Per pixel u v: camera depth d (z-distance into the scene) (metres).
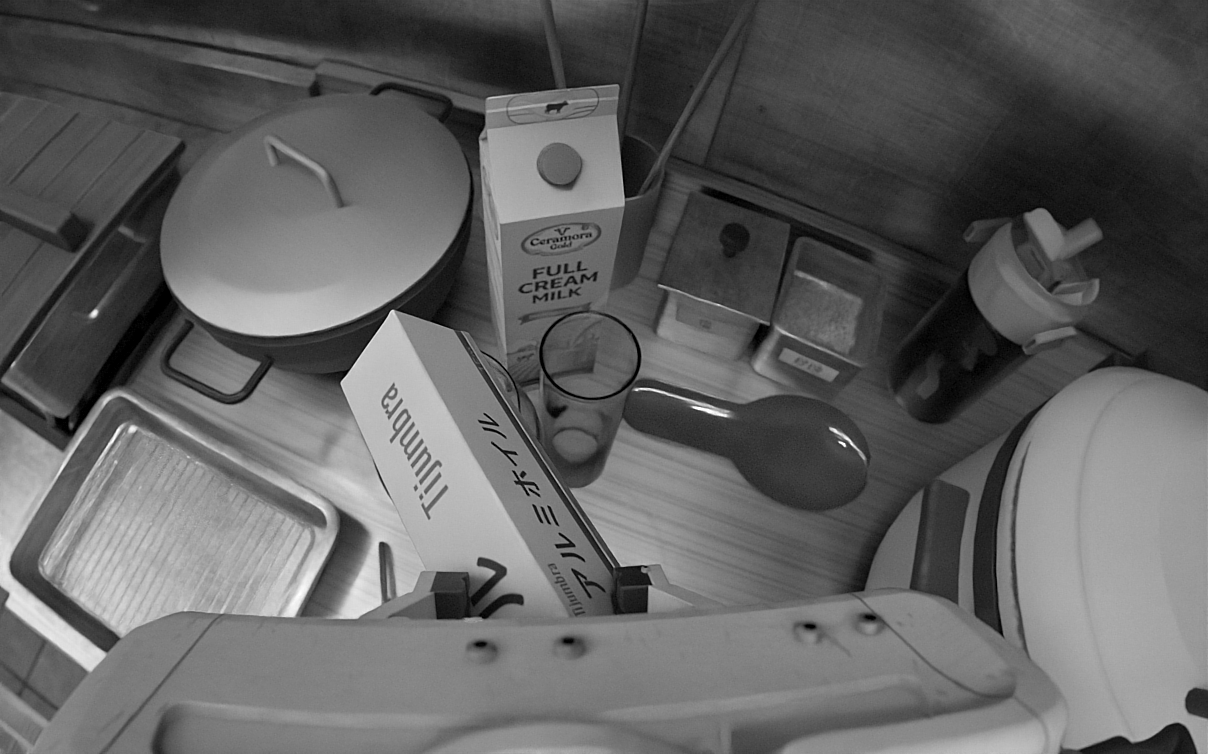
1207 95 0.310
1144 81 0.327
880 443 0.538
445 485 0.203
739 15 0.356
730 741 0.100
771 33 0.422
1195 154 0.346
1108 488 0.268
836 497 0.499
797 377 0.533
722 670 0.118
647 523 0.483
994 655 0.105
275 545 0.435
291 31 0.556
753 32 0.427
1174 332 0.481
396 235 0.429
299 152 0.405
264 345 0.397
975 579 0.307
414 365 0.221
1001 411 0.571
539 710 0.105
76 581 0.379
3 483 0.460
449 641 0.127
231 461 0.428
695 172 0.550
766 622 0.135
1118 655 0.230
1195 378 0.347
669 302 0.510
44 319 0.395
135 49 0.595
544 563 0.182
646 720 0.106
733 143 0.522
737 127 0.506
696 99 0.417
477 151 0.604
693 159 0.553
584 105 0.319
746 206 0.551
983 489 0.340
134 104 0.688
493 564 0.187
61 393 0.439
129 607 0.395
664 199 0.579
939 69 0.393
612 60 0.490
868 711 0.105
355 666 0.115
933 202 0.492
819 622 0.134
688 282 0.494
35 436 0.486
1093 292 0.381
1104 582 0.246
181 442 0.456
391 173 0.452
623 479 0.497
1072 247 0.367
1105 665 0.230
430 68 0.554
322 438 0.482
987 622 0.289
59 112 0.483
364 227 0.426
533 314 0.423
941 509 0.344
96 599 0.392
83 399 0.642
